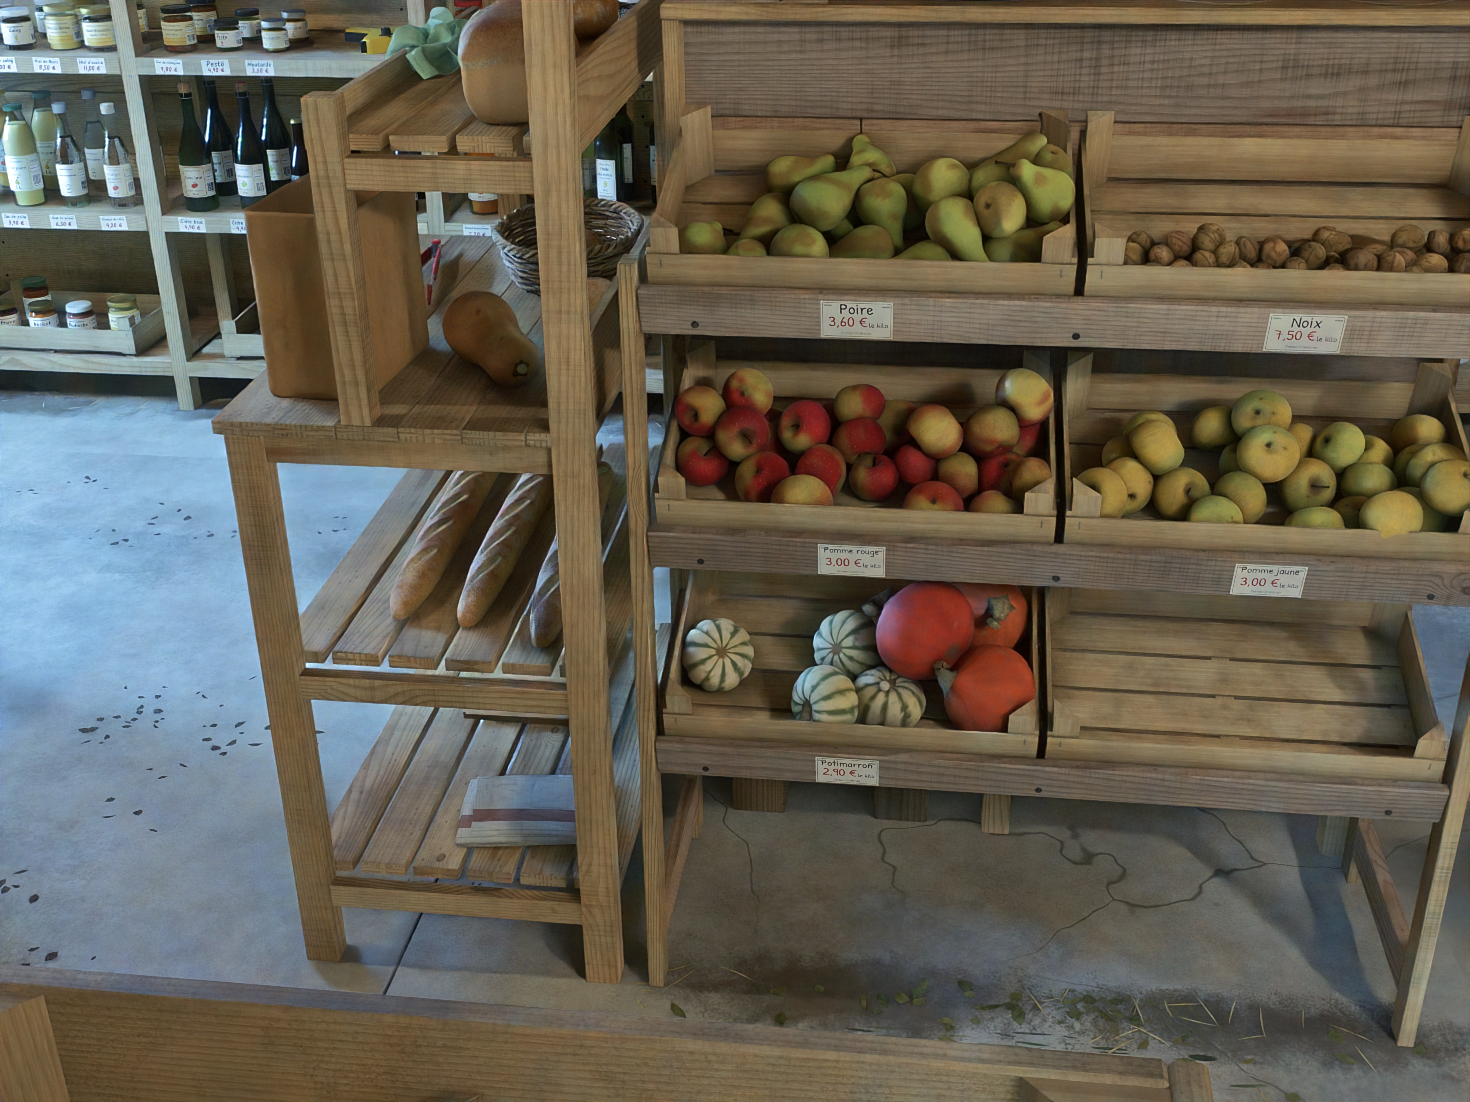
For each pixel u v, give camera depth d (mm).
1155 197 2144
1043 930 2582
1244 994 2450
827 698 2246
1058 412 2294
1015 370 2172
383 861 2498
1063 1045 2360
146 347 4565
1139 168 2160
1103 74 2217
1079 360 2243
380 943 2576
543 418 2144
